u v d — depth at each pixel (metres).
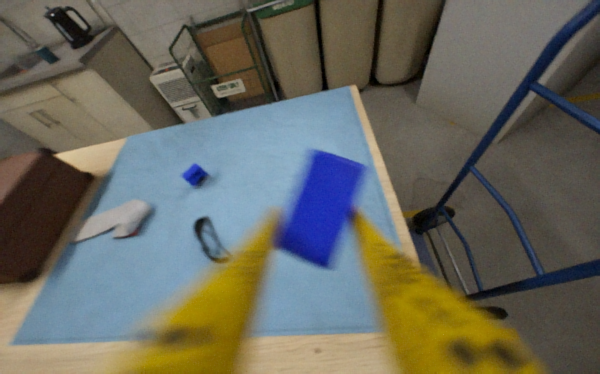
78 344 0.433
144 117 1.918
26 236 0.547
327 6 1.376
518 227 0.558
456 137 1.487
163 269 0.480
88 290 0.496
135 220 0.543
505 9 1.012
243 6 1.710
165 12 1.727
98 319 0.451
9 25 1.696
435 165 1.408
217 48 1.901
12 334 0.481
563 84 1.246
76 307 0.479
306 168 0.101
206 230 0.511
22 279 0.529
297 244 0.095
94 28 1.794
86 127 1.953
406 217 1.268
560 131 1.338
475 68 1.250
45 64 1.587
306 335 0.353
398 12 1.413
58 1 1.642
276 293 0.398
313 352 0.339
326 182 0.098
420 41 1.563
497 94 1.229
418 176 1.394
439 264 1.100
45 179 0.605
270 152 0.605
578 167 1.200
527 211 1.139
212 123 0.750
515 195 1.196
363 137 0.556
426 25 1.482
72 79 1.586
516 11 0.986
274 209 0.113
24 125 1.911
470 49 1.219
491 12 1.059
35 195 0.578
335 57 1.639
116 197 0.653
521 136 1.380
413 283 0.055
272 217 0.103
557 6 0.881
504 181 1.251
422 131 1.582
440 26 1.284
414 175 1.404
